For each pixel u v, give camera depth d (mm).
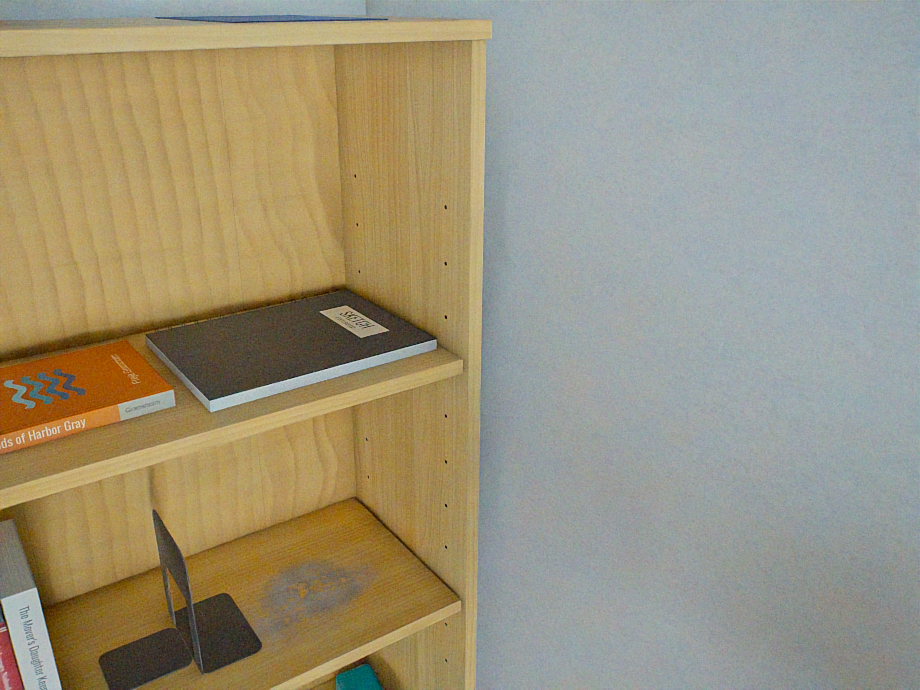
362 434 1209
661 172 724
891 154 555
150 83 916
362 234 1071
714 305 708
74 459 724
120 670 941
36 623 779
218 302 1046
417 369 901
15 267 897
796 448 671
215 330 968
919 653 618
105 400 788
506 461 1031
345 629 1007
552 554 992
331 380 875
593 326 842
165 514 1099
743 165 654
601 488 888
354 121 1023
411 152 930
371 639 991
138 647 975
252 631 1001
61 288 932
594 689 981
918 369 572
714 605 786
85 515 1035
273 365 876
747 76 633
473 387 944
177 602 1050
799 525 685
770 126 626
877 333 592
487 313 994
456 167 863
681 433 773
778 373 669
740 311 687
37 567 1020
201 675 937
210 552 1145
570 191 826
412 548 1154
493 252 957
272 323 989
